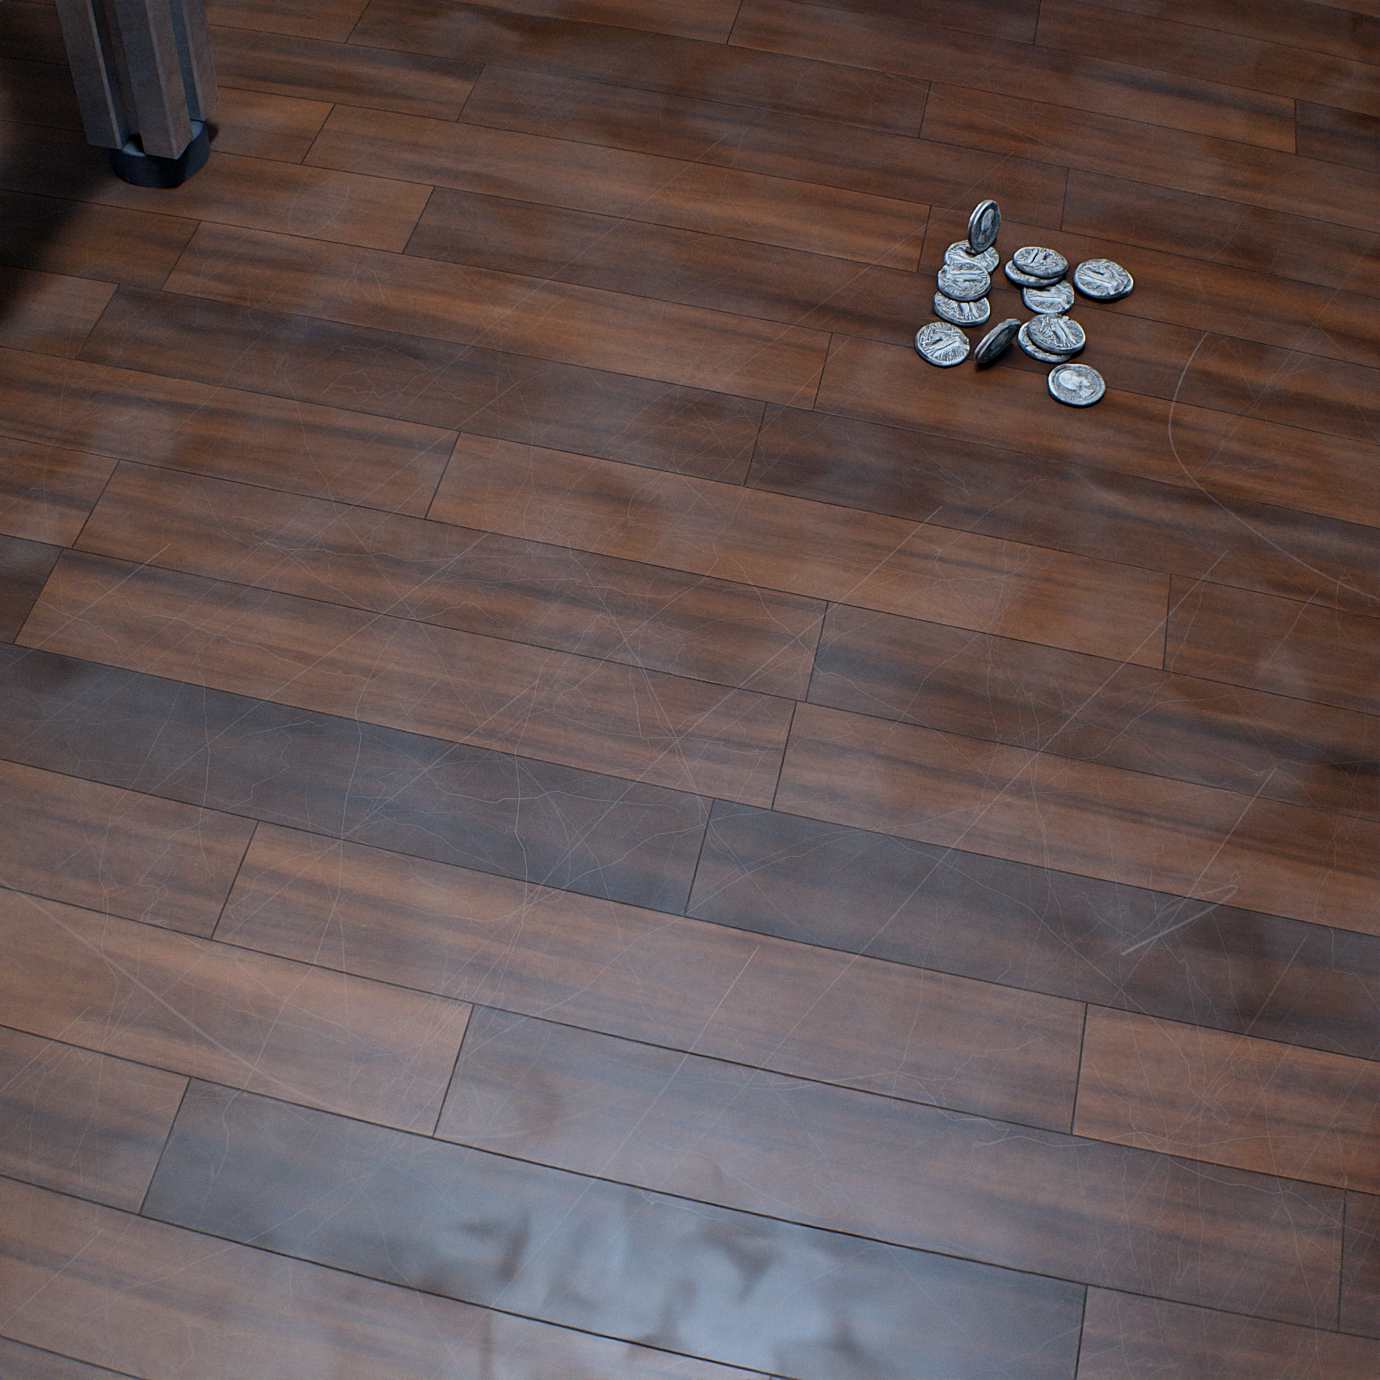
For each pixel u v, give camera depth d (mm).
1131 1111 604
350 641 703
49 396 772
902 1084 607
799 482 760
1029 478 767
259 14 939
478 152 876
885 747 685
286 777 666
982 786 677
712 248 842
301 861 646
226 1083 596
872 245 848
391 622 709
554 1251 569
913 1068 610
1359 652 721
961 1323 560
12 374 779
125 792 659
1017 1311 563
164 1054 601
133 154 839
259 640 702
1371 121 929
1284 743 693
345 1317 553
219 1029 607
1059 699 701
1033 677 707
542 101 901
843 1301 563
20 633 699
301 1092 596
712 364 797
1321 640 724
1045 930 643
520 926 635
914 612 723
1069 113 916
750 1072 607
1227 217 874
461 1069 603
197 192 853
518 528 739
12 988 612
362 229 840
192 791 661
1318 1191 588
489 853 652
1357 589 740
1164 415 792
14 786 659
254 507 740
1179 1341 558
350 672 695
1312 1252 576
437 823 658
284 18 937
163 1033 605
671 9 953
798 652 709
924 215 862
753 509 750
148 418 767
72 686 685
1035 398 794
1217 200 881
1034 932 642
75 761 666
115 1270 557
